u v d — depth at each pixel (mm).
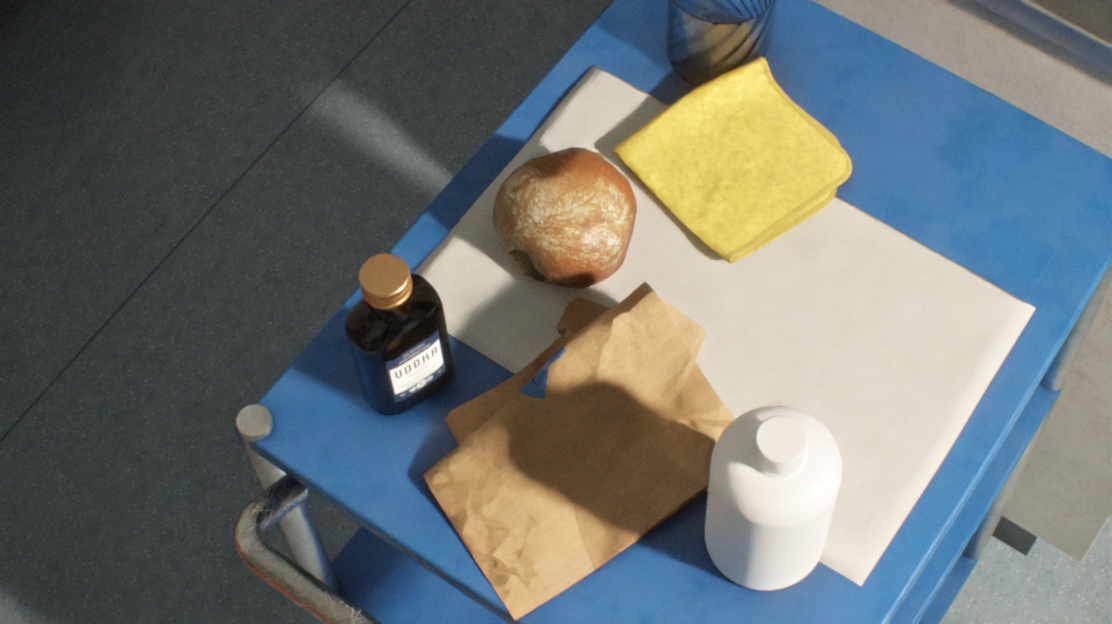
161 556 2022
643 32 1314
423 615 1406
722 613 1074
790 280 1195
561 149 1259
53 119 2365
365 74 2379
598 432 1110
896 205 1225
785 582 1070
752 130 1252
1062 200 1223
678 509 1111
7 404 2134
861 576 1082
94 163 2322
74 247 2253
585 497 1104
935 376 1153
